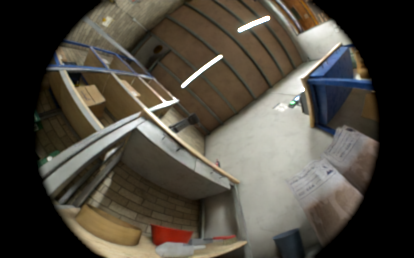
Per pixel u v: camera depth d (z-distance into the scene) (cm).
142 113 45.5
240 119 191.0
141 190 51.6
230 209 63.1
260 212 44.5
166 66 170.5
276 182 56.1
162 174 51.8
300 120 75.2
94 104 31.6
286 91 130.2
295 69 150.3
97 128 23.8
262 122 130.7
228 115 233.1
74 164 7.9
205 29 124.3
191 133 206.0
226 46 148.1
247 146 119.2
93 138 20.2
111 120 64.0
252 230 35.0
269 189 55.9
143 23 80.0
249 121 160.5
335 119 36.5
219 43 144.6
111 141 22.4
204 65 173.8
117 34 63.4
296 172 48.1
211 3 77.0
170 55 157.1
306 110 56.0
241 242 24.8
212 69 178.7
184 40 139.0
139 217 33.5
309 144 52.2
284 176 54.4
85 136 28.3
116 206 27.9
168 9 74.9
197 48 151.7
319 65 28.3
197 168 52.4
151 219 38.2
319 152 40.2
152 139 39.8
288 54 130.9
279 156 72.3
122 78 81.8
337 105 30.8
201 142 215.3
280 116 107.3
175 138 53.4
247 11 84.3
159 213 46.7
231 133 175.6
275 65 160.3
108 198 27.4
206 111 228.3
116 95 57.0
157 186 66.2
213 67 176.2
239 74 175.2
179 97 210.3
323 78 24.2
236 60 165.3
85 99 25.7
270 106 141.8
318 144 44.3
